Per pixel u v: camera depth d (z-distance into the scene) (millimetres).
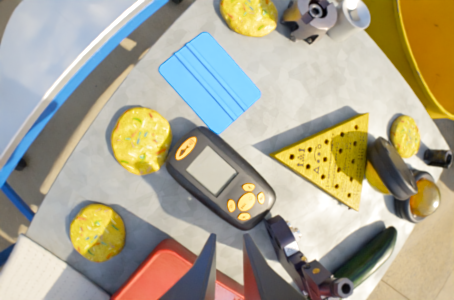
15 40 175
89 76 775
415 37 571
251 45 255
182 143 224
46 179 761
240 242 265
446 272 1252
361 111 287
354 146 266
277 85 263
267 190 240
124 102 233
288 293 59
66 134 770
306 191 277
